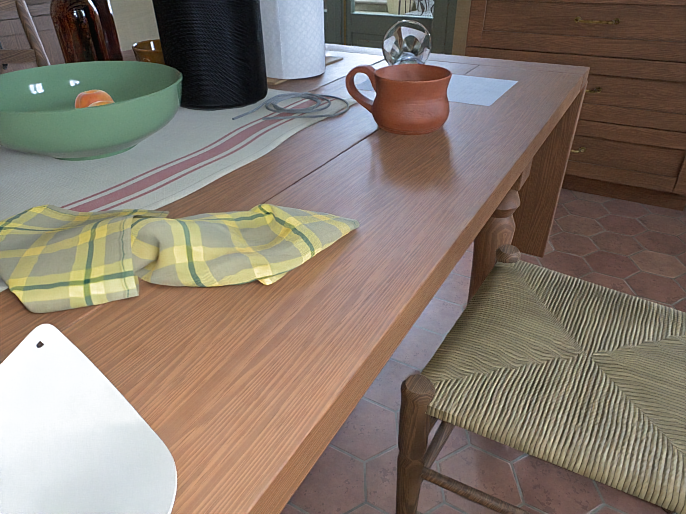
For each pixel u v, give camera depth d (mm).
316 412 278
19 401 256
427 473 770
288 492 264
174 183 535
